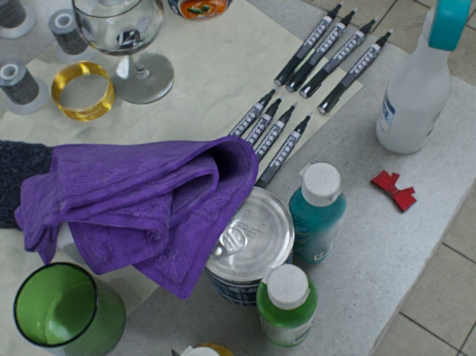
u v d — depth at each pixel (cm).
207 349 41.9
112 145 64.2
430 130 61.5
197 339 58.6
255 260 50.2
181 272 50.7
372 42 71.7
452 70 162.4
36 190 57.4
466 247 142.1
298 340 54.7
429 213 62.4
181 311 59.8
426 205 62.8
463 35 166.8
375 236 61.8
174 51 72.8
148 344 58.7
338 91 67.7
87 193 51.5
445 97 56.6
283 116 66.8
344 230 62.2
